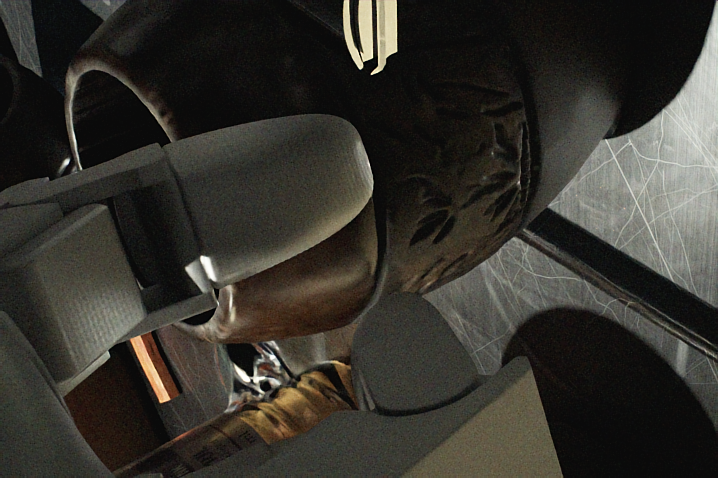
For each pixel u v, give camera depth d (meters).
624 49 0.326
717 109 0.317
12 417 0.161
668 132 0.332
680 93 0.324
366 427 0.187
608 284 0.376
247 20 0.280
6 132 0.550
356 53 0.238
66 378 0.215
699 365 0.358
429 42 0.286
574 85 0.308
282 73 0.276
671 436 0.379
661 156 0.338
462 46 0.288
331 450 0.184
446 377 0.194
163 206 0.235
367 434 0.185
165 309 0.238
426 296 0.453
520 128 0.297
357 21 0.233
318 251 0.283
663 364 0.369
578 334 0.394
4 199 0.240
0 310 0.214
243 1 0.283
